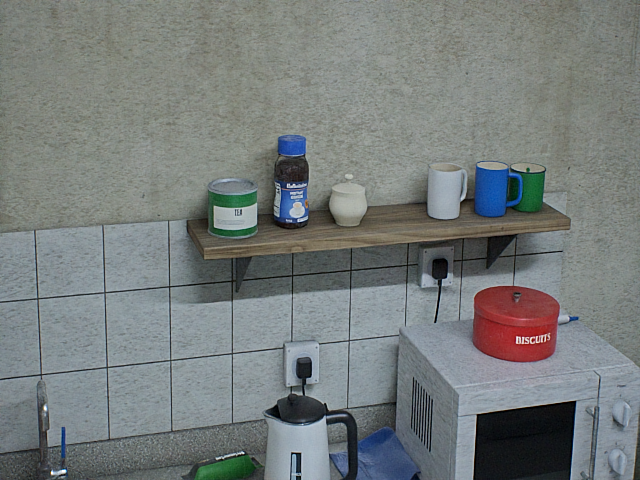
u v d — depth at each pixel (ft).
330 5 8.189
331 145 8.449
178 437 8.556
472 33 8.594
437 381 7.967
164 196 8.137
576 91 8.997
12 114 7.667
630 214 9.435
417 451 8.423
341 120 8.427
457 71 8.630
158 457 8.543
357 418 9.007
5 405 8.107
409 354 8.477
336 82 8.344
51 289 8.012
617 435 8.107
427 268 8.808
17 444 8.204
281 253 7.812
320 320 8.735
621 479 8.214
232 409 8.679
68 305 8.078
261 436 8.776
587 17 8.871
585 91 9.022
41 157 7.797
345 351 8.868
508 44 8.711
